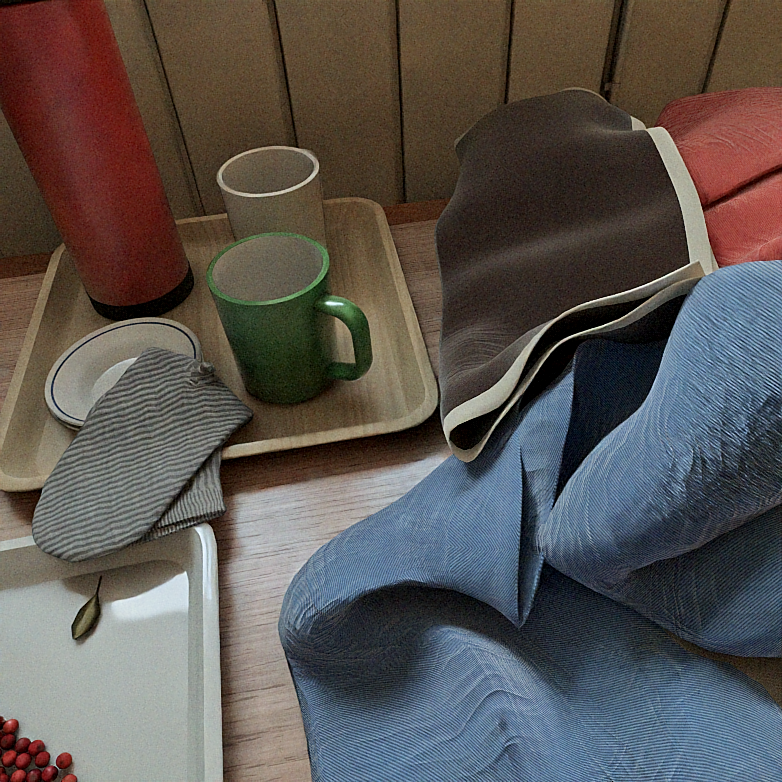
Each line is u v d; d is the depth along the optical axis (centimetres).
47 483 41.2
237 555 40.2
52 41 40.6
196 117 70.3
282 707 34.0
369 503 42.3
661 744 27.3
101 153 45.9
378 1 65.4
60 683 35.3
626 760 28.4
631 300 31.3
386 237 59.0
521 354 34.0
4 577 39.3
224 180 53.2
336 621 32.7
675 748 26.6
